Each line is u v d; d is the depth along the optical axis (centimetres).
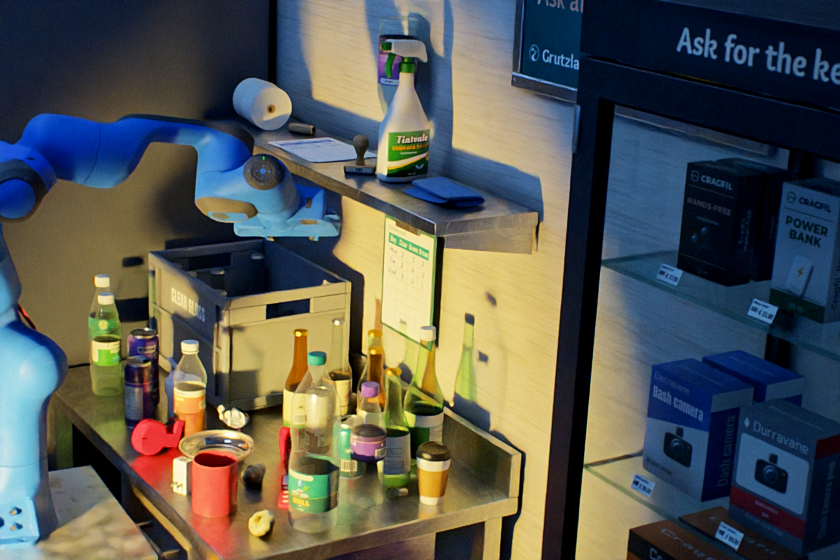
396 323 302.6
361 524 259.6
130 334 304.6
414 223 252.1
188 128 256.0
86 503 273.6
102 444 291.4
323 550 252.5
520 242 258.6
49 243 321.4
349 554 264.3
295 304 333.2
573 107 247.9
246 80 326.1
